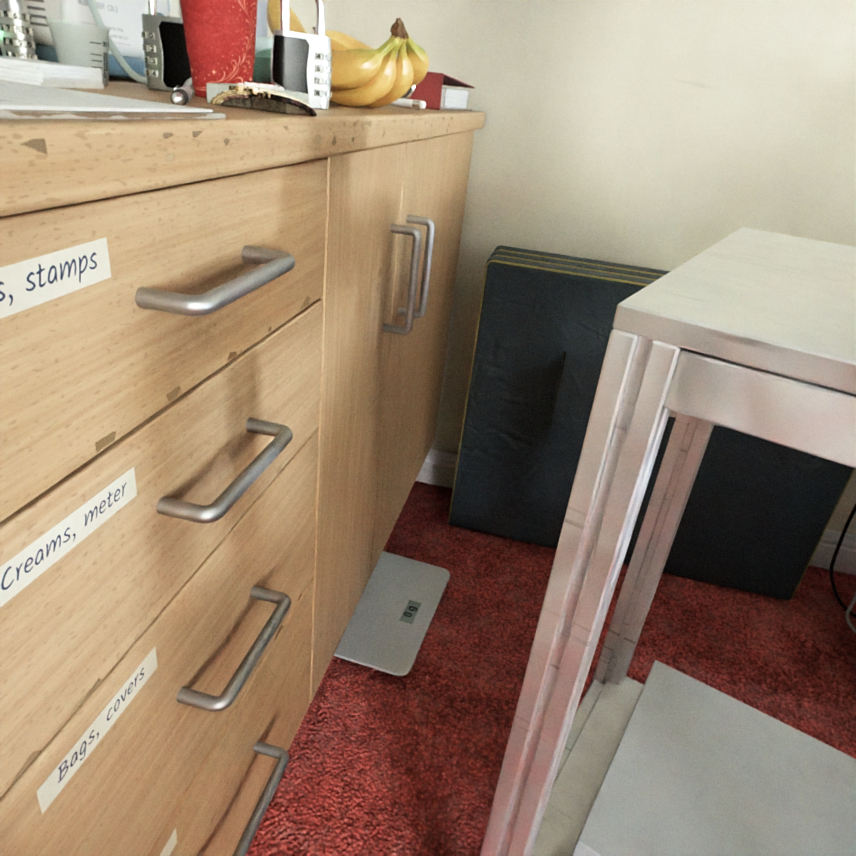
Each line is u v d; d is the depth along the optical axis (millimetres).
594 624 460
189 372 410
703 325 352
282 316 536
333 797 920
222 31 546
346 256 665
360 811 906
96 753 392
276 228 492
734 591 1414
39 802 348
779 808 700
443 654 1174
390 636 1167
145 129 299
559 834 753
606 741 869
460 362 1529
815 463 1249
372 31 1271
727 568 1391
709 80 1178
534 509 1440
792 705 1151
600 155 1271
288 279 533
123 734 419
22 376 277
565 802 788
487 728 1045
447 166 1090
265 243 478
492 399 1349
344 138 549
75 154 261
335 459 773
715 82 1177
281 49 583
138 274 340
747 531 1343
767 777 731
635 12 1161
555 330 1255
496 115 1284
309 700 881
